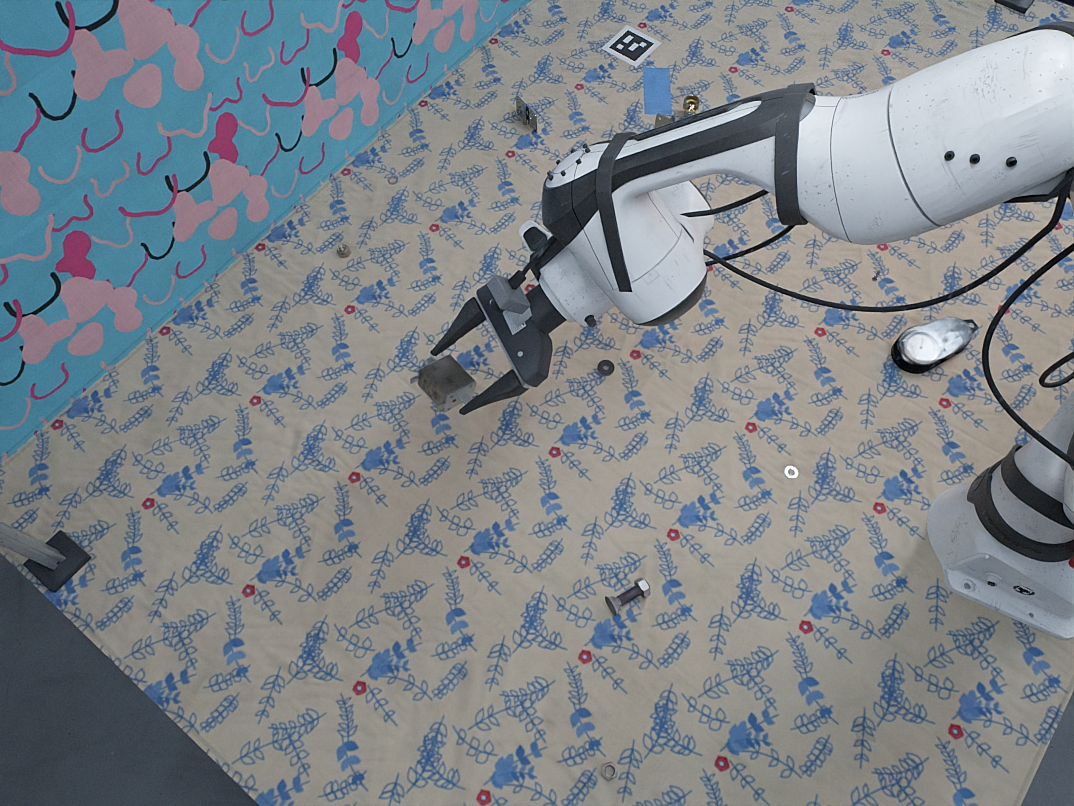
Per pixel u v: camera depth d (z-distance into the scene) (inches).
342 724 38.21
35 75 34.61
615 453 44.17
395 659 39.50
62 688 69.31
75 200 39.34
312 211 52.17
